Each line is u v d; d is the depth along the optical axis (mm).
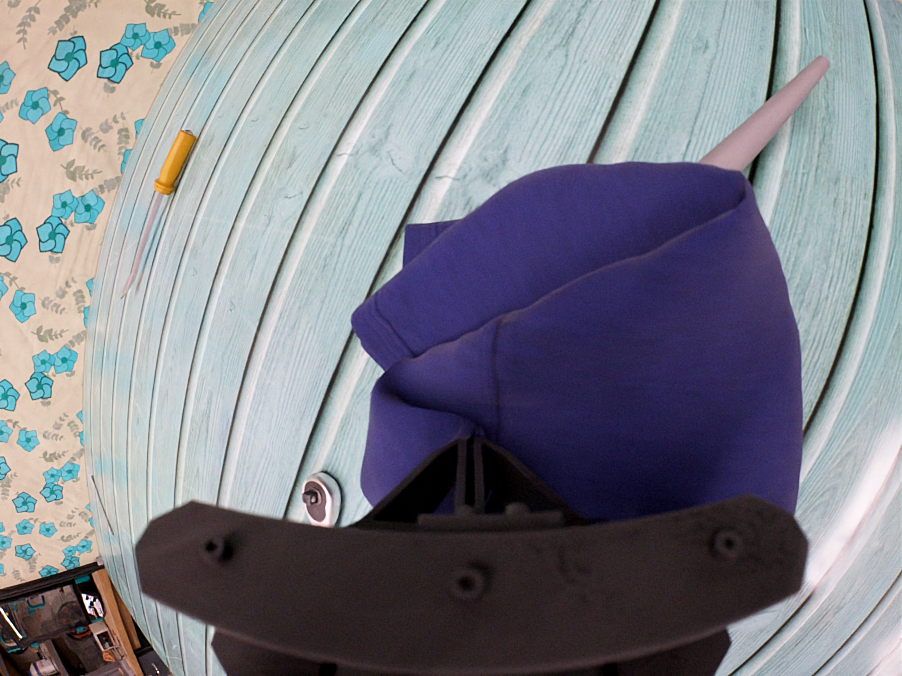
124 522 381
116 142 349
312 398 202
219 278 243
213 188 256
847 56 80
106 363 374
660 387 107
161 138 328
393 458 131
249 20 273
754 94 113
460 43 172
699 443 108
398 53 188
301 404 206
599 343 103
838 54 83
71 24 168
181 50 352
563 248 108
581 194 100
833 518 95
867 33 66
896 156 76
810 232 107
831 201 101
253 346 224
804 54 95
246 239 231
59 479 419
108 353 369
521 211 111
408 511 96
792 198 110
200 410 253
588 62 146
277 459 215
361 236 191
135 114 352
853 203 95
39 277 314
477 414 133
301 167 213
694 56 124
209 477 251
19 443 321
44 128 225
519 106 160
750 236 72
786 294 86
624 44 138
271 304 217
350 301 193
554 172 106
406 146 183
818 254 106
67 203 318
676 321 90
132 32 262
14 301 279
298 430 207
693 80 126
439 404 138
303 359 205
